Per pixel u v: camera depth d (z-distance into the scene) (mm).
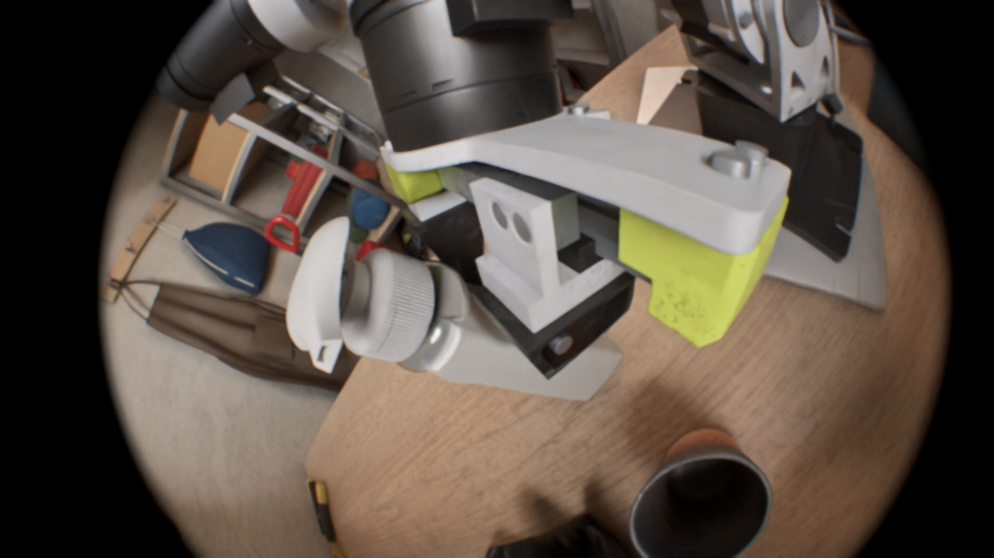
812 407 97
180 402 259
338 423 381
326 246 57
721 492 107
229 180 661
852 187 88
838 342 96
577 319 62
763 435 112
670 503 111
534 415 202
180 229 460
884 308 70
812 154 110
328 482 376
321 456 409
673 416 149
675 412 149
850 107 87
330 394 728
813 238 108
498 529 184
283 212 1014
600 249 57
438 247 124
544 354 75
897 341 60
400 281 73
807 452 89
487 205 57
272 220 717
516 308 62
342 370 809
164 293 316
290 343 670
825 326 105
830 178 100
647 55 235
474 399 237
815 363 104
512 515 183
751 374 129
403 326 74
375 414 319
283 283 856
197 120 458
